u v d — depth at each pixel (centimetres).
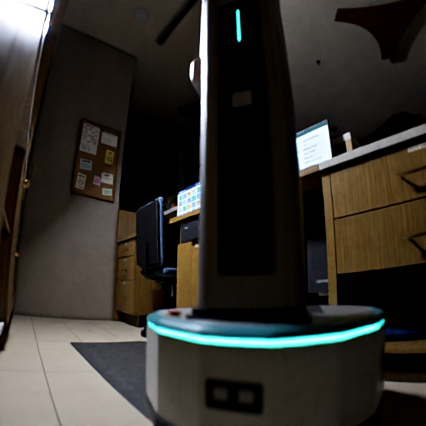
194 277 173.2
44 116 256.0
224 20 64.0
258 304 48.4
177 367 45.6
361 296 117.7
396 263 80.8
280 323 44.0
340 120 471.1
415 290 100.6
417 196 77.0
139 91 416.7
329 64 345.3
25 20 31.7
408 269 78.4
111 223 296.5
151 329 56.4
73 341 151.7
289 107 54.6
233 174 54.9
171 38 319.6
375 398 40.8
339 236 100.6
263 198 51.6
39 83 177.4
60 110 269.3
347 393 37.7
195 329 44.1
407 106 399.4
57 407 62.4
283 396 37.0
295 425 36.0
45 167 252.4
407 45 281.3
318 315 53.3
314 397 37.0
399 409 57.2
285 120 53.5
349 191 99.3
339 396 37.0
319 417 36.3
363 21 257.4
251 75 57.7
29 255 230.6
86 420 59.2
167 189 525.2
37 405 60.0
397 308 106.3
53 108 263.8
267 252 49.4
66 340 151.0
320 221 127.2
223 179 55.5
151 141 569.8
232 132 56.8
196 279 171.3
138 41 320.7
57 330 178.2
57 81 269.1
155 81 396.4
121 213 302.5
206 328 43.3
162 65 365.0
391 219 84.2
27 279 225.8
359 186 96.0
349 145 151.4
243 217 52.4
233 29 62.3
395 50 284.5
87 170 283.5
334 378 37.6
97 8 265.7
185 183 509.0
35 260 234.1
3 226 93.3
